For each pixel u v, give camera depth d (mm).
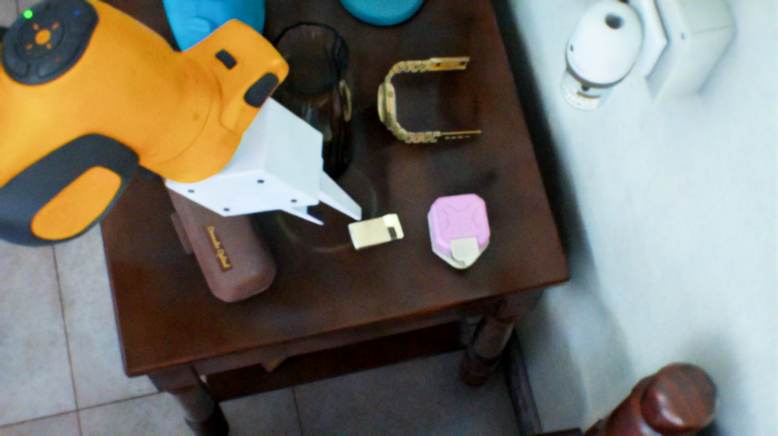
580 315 1298
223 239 1122
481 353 1508
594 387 1302
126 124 822
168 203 1187
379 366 1572
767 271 789
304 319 1153
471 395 1742
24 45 787
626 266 1096
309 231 1183
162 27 1250
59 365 1736
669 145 922
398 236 1182
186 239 1143
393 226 1181
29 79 777
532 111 1324
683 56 776
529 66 1296
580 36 799
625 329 1140
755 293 816
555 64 1193
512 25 1334
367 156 1210
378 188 1200
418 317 1262
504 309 1282
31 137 800
